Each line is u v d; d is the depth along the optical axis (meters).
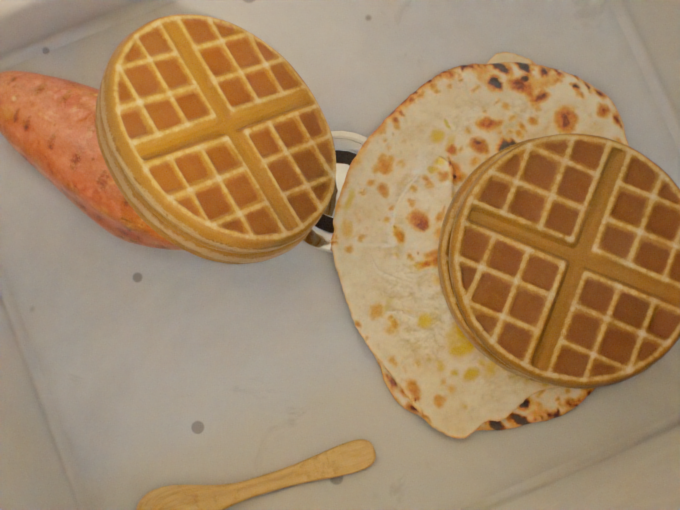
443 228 0.879
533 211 0.859
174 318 0.891
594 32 0.935
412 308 0.884
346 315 0.894
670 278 0.851
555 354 0.841
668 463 0.748
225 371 0.885
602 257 0.853
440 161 0.900
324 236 0.902
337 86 0.923
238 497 0.862
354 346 0.890
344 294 0.884
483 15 0.935
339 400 0.883
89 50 0.923
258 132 0.842
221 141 0.818
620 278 0.854
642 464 0.785
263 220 0.811
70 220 0.901
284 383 0.885
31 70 0.919
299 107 0.878
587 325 0.846
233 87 0.848
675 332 0.844
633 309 0.848
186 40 0.840
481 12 0.935
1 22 0.870
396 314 0.883
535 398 0.882
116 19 0.926
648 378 0.891
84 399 0.879
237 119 0.840
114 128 0.774
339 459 0.869
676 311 0.846
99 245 0.898
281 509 0.870
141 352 0.886
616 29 0.936
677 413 0.888
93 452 0.873
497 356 0.847
